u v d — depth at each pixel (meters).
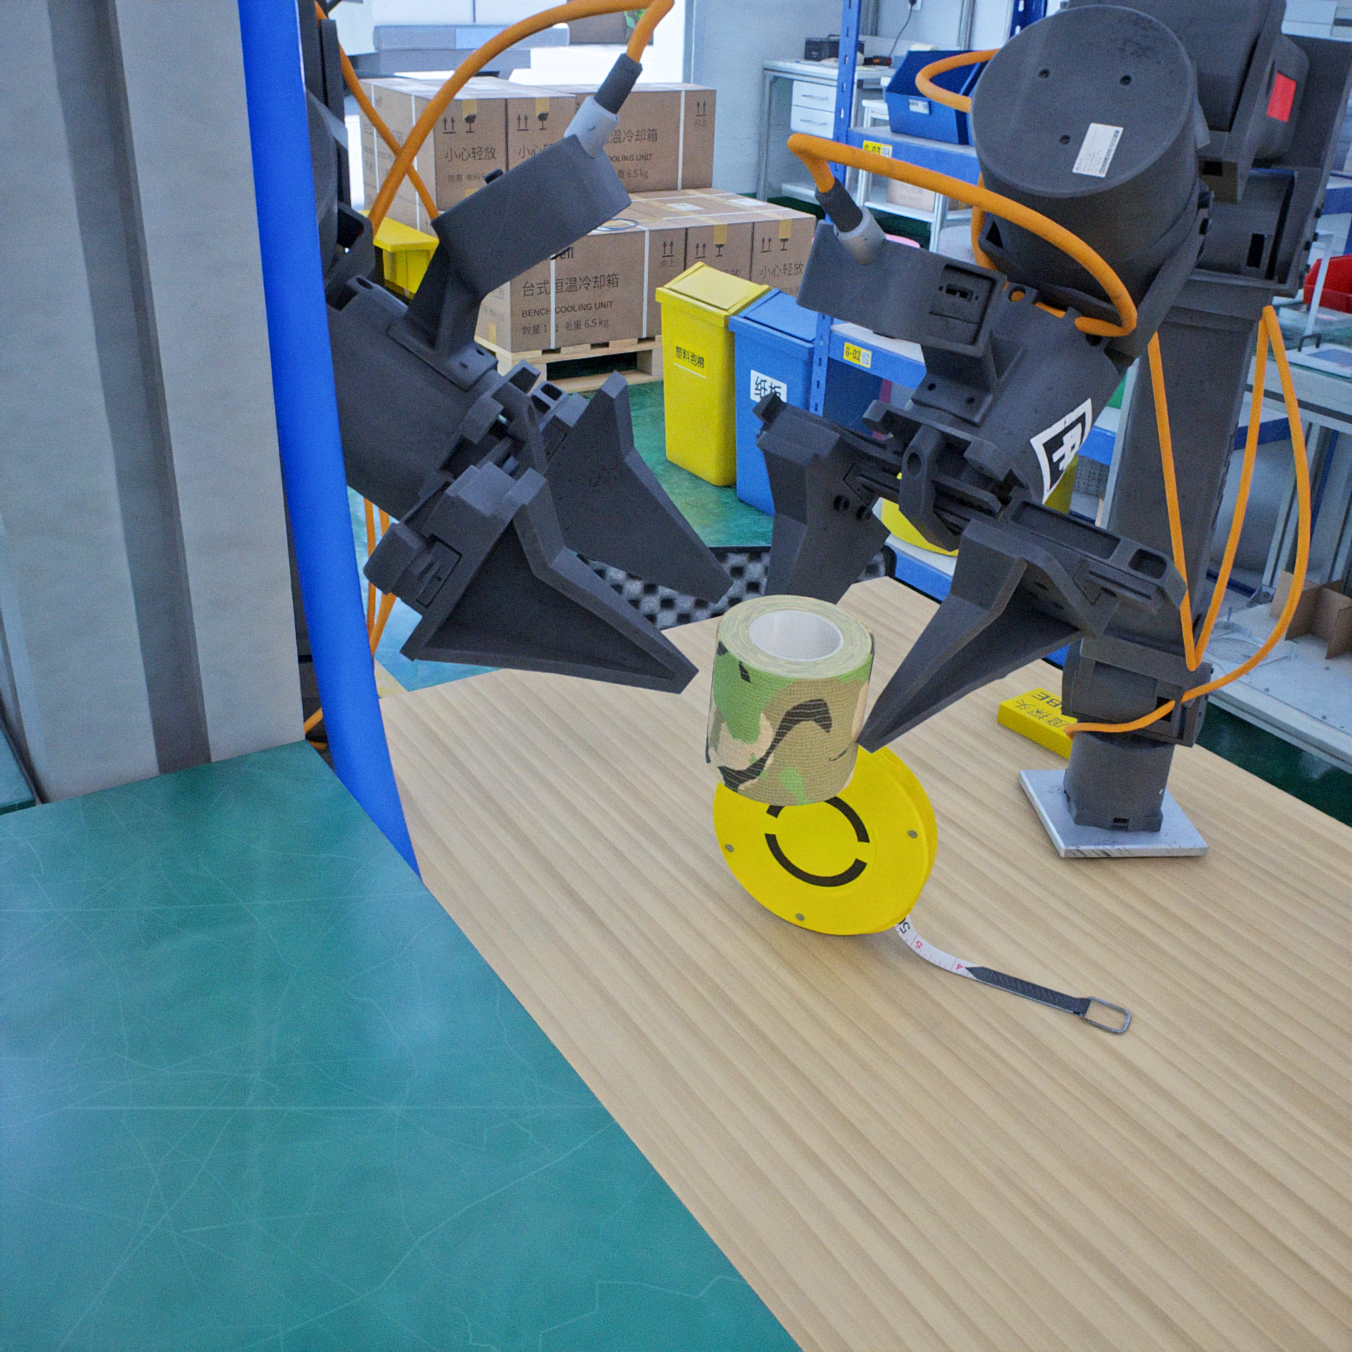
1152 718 0.839
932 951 0.805
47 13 0.176
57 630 0.207
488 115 4.428
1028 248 0.446
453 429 0.433
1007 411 0.462
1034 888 0.868
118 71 0.185
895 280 0.404
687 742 1.008
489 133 4.452
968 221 6.091
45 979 0.179
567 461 0.501
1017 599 0.476
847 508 0.506
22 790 0.217
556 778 0.959
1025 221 0.390
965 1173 0.665
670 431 3.822
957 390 0.467
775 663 0.448
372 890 0.198
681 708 1.052
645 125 4.838
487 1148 0.157
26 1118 0.159
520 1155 0.157
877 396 3.405
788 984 0.780
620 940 0.808
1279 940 0.831
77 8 0.188
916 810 0.760
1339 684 2.332
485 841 0.890
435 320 0.441
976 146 0.422
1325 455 2.536
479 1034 0.173
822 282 0.422
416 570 0.388
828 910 0.810
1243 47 0.462
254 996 0.178
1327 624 2.475
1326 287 2.346
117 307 0.206
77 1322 0.136
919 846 0.766
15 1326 0.135
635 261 4.340
